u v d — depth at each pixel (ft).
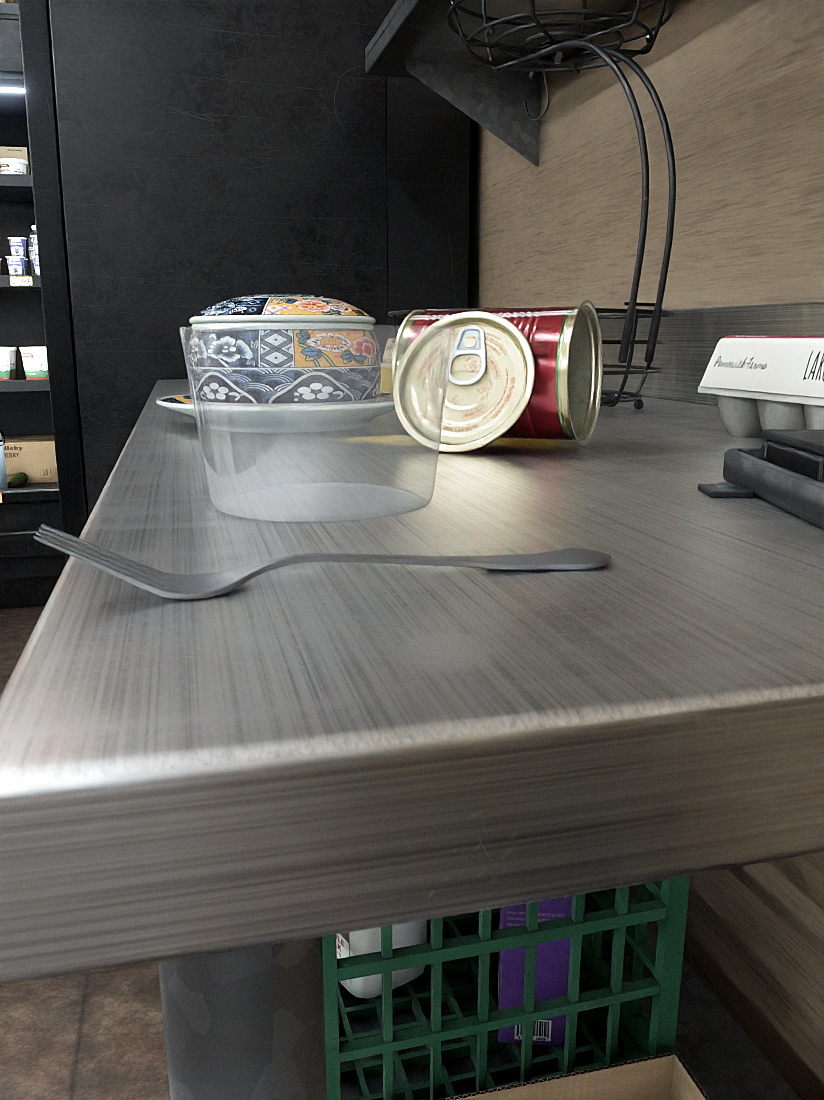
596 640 0.670
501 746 0.529
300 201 5.323
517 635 0.681
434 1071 2.518
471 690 0.575
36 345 12.459
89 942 0.492
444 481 1.418
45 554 10.584
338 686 0.582
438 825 0.530
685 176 3.370
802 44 2.697
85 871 0.482
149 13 4.898
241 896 0.508
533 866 0.554
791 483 1.135
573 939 2.550
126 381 5.308
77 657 0.634
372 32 5.208
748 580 0.835
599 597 0.781
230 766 0.490
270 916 0.516
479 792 0.532
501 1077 2.791
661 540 1.002
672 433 2.142
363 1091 2.702
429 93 5.366
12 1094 3.803
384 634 0.684
